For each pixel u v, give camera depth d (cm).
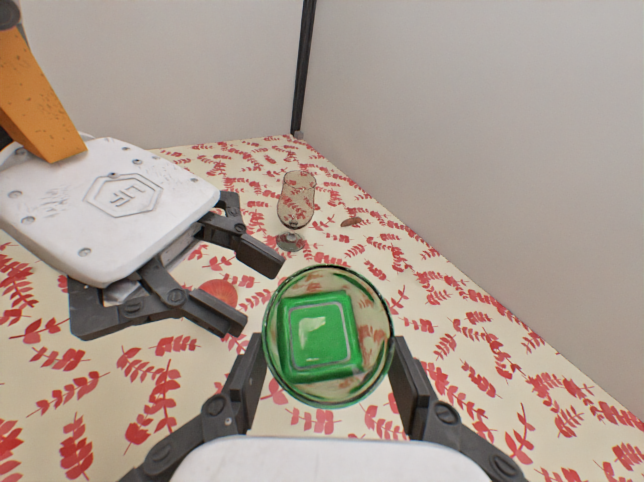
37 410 28.6
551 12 34.7
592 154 35.8
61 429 27.9
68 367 32.0
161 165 17.8
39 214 12.7
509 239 48.2
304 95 86.3
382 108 62.3
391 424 34.0
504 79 41.2
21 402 28.9
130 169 16.4
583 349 44.1
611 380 42.3
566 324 45.0
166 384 32.6
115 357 33.7
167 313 14.3
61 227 12.7
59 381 30.8
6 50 11.2
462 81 46.2
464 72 45.5
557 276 43.8
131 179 16.0
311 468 6.9
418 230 65.2
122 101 60.7
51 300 37.4
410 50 52.2
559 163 39.0
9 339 33.0
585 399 41.7
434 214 59.8
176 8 55.4
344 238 59.6
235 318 14.4
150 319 14.4
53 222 12.7
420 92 53.2
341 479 6.7
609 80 32.5
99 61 53.9
